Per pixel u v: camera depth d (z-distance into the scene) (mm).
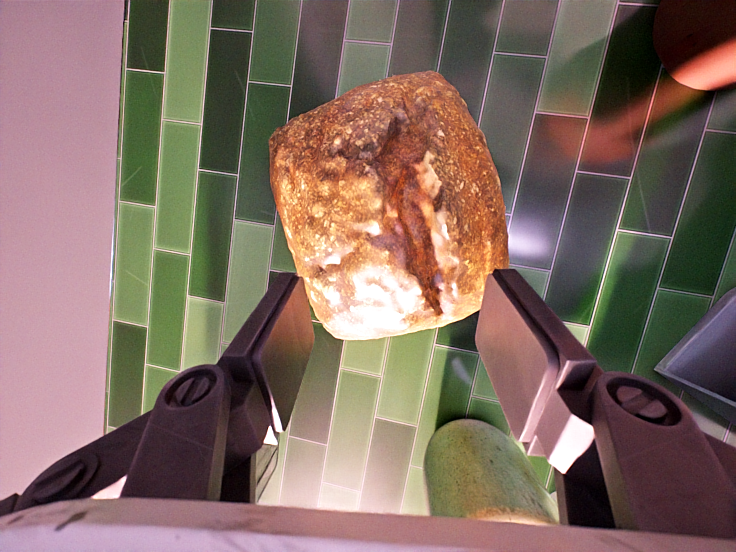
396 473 245
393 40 209
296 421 252
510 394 71
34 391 215
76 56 205
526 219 210
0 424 199
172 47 230
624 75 193
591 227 205
